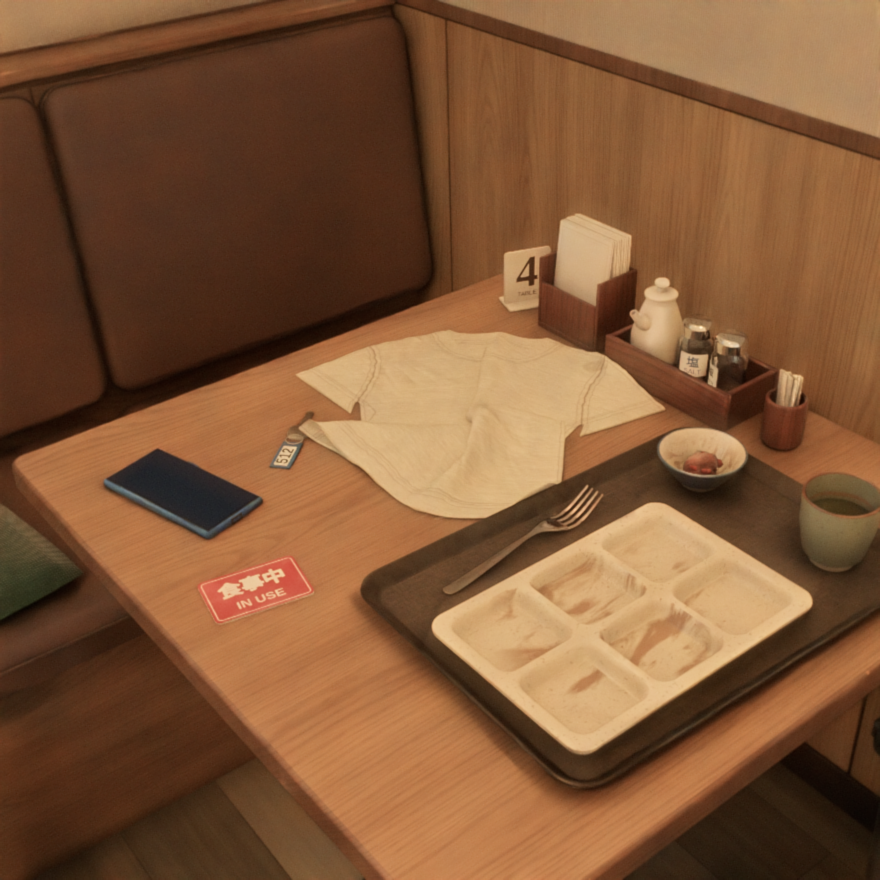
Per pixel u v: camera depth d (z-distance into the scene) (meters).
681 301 1.675
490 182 1.927
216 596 1.086
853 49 1.326
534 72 1.753
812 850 1.717
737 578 1.072
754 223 1.523
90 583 1.558
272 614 1.067
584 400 1.343
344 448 1.263
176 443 1.296
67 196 1.717
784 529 1.138
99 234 1.747
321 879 1.697
